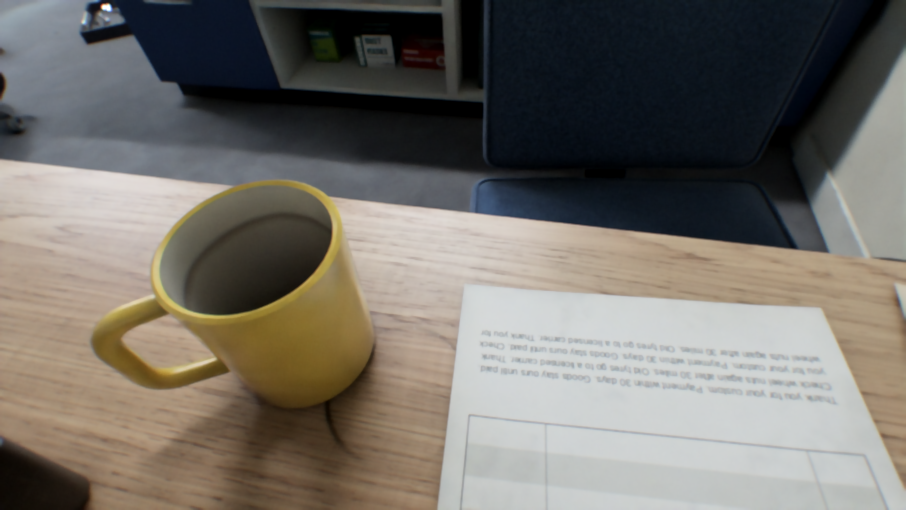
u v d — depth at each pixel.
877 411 0.232
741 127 0.666
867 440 0.222
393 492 0.220
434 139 1.582
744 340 0.260
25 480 0.191
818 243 1.208
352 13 2.001
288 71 1.676
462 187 1.421
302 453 0.234
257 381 0.218
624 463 0.222
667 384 0.246
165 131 1.702
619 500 0.213
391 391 0.253
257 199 0.229
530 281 0.294
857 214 1.121
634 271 0.295
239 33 1.522
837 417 0.230
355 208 0.346
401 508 0.216
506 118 0.683
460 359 0.260
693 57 0.598
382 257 0.314
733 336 0.262
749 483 0.214
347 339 0.226
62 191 0.377
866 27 1.176
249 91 1.774
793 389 0.241
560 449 0.228
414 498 0.218
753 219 0.667
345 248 0.205
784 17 0.556
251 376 0.214
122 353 0.203
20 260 0.330
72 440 0.245
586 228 0.320
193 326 0.179
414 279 0.300
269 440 0.239
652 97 0.636
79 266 0.324
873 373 0.244
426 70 1.669
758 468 0.218
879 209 1.052
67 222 0.353
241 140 1.640
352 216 0.340
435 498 0.218
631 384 0.247
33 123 1.786
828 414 0.231
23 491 0.191
